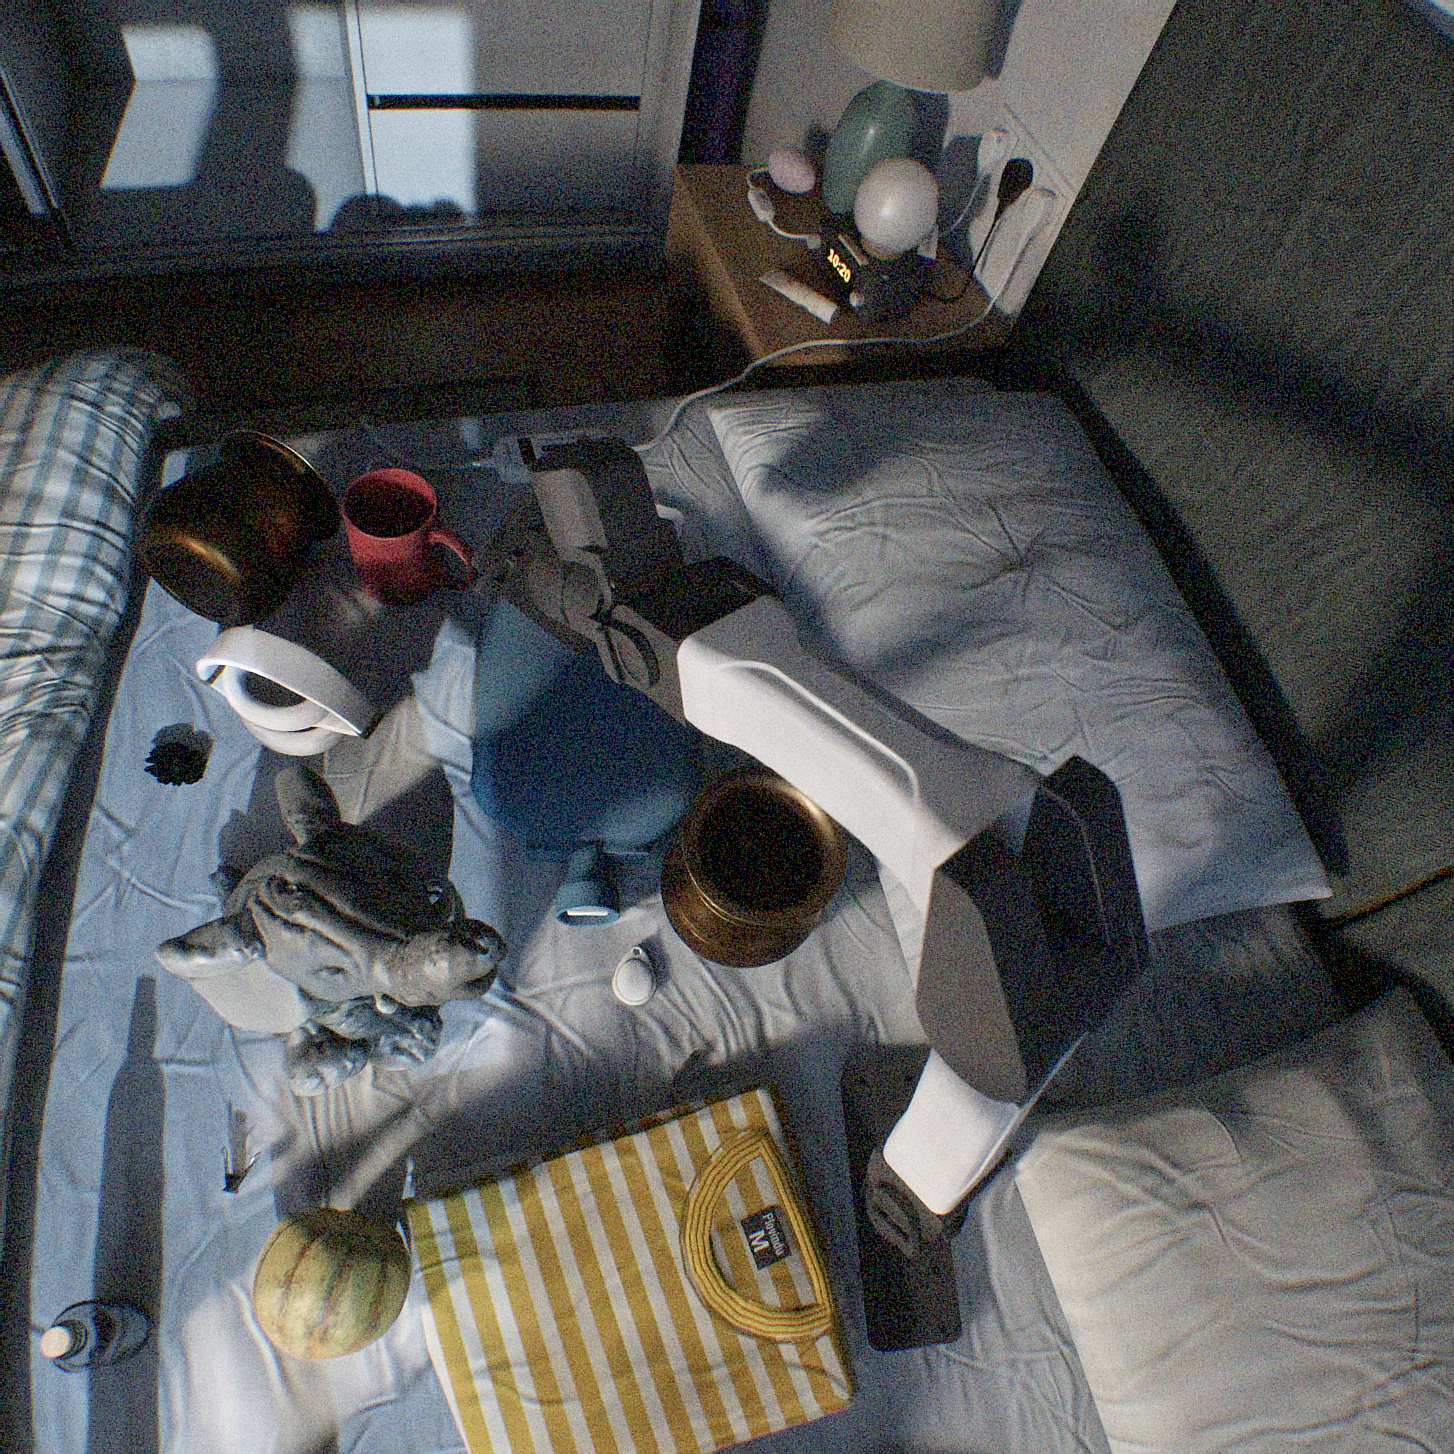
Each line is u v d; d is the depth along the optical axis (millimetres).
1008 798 382
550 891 771
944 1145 524
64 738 656
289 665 697
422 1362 594
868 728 415
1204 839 801
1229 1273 625
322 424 1650
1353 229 766
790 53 1778
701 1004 752
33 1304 557
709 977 764
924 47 1119
